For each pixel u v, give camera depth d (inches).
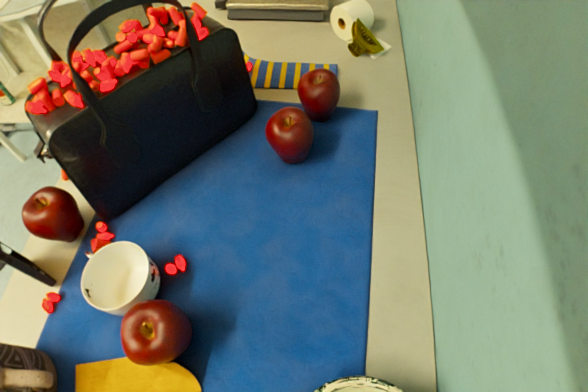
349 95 25.69
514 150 10.44
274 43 29.54
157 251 19.05
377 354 15.99
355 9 27.54
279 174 21.78
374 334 16.49
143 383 15.30
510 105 10.79
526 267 9.31
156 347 13.30
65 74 15.28
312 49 28.93
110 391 15.06
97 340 16.40
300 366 15.75
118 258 17.64
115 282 17.77
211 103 20.13
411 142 23.06
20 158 65.93
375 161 22.19
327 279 18.00
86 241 19.45
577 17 7.25
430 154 19.66
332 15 28.88
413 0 25.77
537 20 9.10
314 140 23.28
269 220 19.99
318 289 17.73
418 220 19.83
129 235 19.63
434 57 19.78
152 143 18.77
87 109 14.76
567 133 7.83
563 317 7.44
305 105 22.33
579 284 7.03
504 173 11.03
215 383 15.38
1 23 52.53
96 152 16.33
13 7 34.56
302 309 17.19
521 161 10.00
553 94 8.43
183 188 21.35
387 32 30.24
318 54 28.53
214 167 22.19
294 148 19.67
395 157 22.38
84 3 48.46
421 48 22.93
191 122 20.07
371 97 25.53
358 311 17.08
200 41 17.23
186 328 14.36
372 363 15.78
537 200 9.03
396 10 32.40
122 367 15.66
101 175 17.36
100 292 16.78
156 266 17.19
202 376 15.55
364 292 17.59
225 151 22.91
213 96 19.91
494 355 10.50
